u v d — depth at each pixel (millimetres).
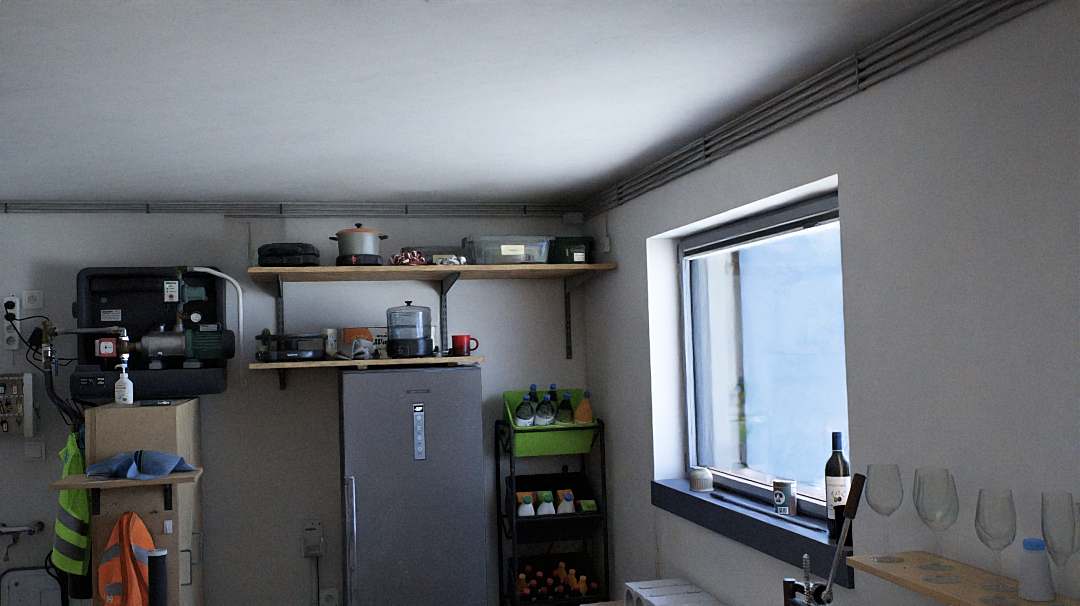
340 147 3503
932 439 2258
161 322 4520
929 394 2265
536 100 2922
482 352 4904
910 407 2337
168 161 3659
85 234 4503
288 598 4639
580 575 4922
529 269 4372
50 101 2768
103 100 2774
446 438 4228
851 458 2595
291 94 2771
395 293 4817
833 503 2743
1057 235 1871
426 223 4868
